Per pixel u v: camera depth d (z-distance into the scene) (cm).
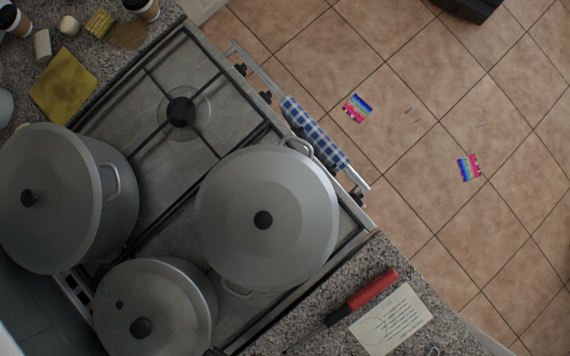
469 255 173.4
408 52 179.7
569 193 174.9
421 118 177.6
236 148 85.5
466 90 178.4
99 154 70.5
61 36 88.7
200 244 72.7
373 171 176.2
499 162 176.2
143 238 84.3
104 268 71.6
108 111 89.3
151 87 89.6
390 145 176.9
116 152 81.1
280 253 70.3
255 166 72.2
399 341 83.5
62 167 63.8
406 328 83.7
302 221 70.7
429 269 173.2
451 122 177.5
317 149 104.2
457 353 83.2
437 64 179.3
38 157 63.8
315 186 72.3
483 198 175.1
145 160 88.5
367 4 181.4
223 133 88.8
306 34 180.5
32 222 62.9
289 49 180.0
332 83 178.9
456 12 170.9
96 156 68.6
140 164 88.4
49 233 62.8
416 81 178.8
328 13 181.1
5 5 78.6
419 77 178.9
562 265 172.5
